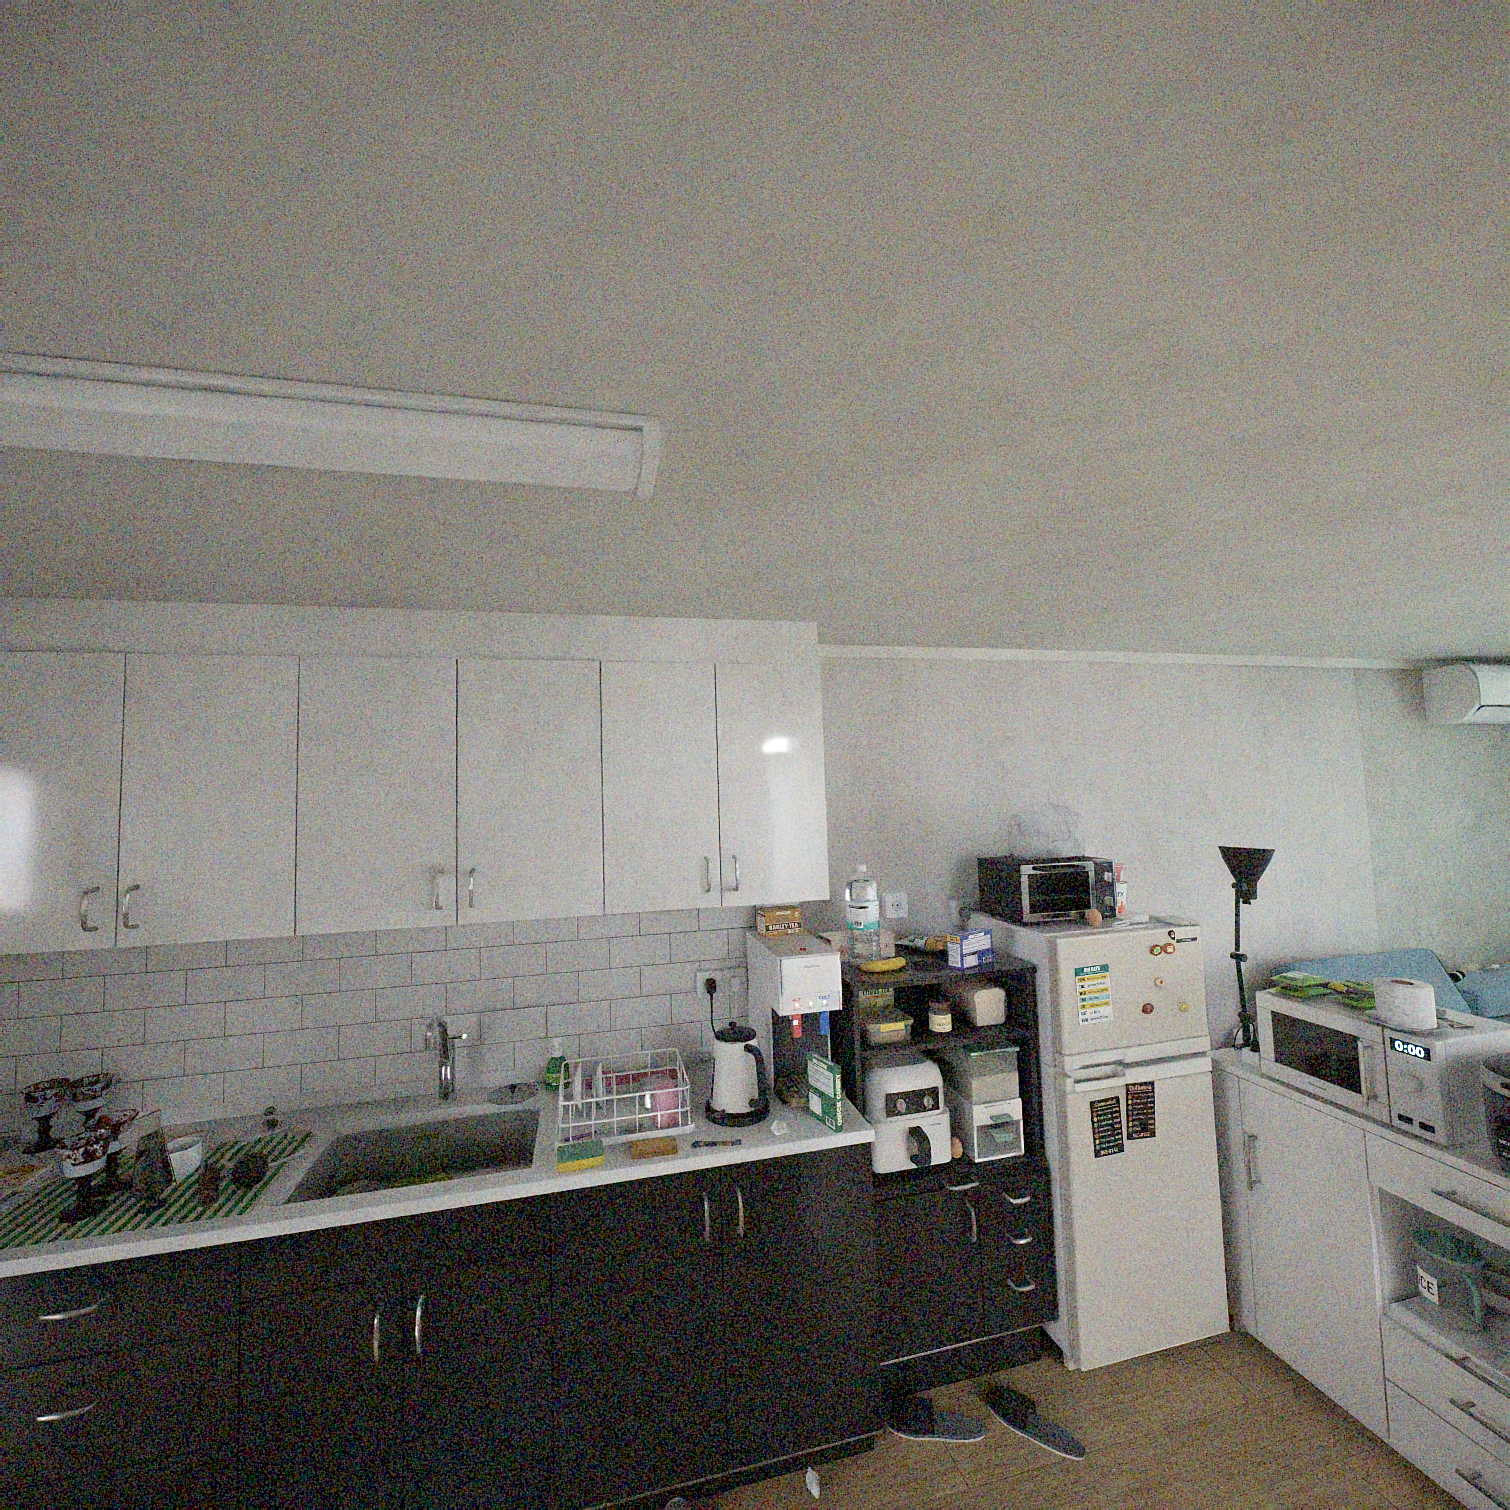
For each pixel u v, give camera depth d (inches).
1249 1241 80.14
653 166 22.63
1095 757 105.52
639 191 23.56
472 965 82.01
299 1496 55.23
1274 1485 64.13
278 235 24.85
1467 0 18.31
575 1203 61.90
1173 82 20.35
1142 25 18.79
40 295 27.28
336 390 33.58
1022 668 103.66
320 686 69.09
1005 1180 77.52
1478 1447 59.11
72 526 49.18
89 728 64.15
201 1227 55.12
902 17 18.45
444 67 19.35
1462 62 19.93
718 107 20.74
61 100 19.83
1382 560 65.96
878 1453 68.74
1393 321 31.34
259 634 68.85
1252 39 19.20
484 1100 77.62
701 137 21.68
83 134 20.86
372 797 69.44
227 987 75.89
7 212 23.46
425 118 20.78
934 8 18.25
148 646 66.47
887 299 29.11
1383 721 120.34
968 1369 77.22
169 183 22.62
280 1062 76.53
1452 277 28.64
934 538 56.91
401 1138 74.40
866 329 30.97
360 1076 78.30
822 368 33.72
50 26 17.94
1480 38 19.28
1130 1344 76.18
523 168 22.55
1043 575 67.67
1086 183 23.74
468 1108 76.25
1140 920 84.03
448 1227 59.33
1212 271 28.00
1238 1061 83.28
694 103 20.60
